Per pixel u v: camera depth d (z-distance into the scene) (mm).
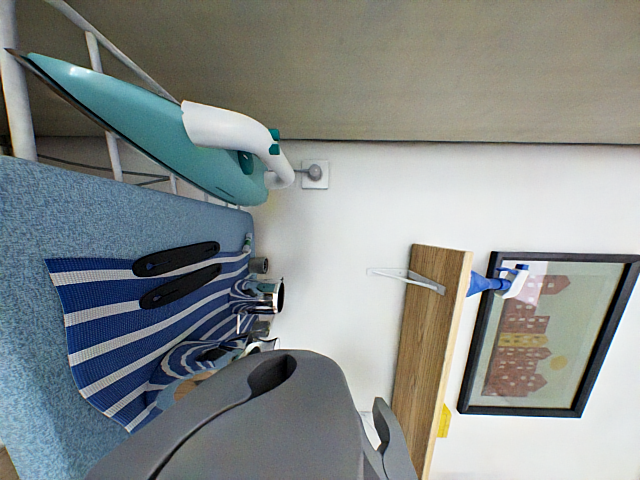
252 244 412
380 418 319
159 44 217
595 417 617
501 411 596
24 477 105
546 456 656
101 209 128
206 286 247
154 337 170
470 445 652
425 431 422
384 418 305
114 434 139
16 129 102
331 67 243
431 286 390
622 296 507
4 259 89
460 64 235
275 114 346
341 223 496
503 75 250
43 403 103
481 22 187
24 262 95
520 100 297
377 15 183
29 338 97
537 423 626
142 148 165
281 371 101
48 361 104
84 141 465
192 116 148
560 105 306
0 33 96
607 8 174
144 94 126
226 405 52
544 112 325
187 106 147
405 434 517
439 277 385
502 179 466
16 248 93
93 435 126
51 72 105
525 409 597
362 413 626
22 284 95
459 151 454
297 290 539
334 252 513
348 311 551
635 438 632
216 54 228
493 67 238
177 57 233
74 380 115
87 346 121
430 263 417
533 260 492
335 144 456
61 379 110
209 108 153
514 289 413
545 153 452
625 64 230
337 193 480
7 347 92
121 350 142
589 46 209
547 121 351
